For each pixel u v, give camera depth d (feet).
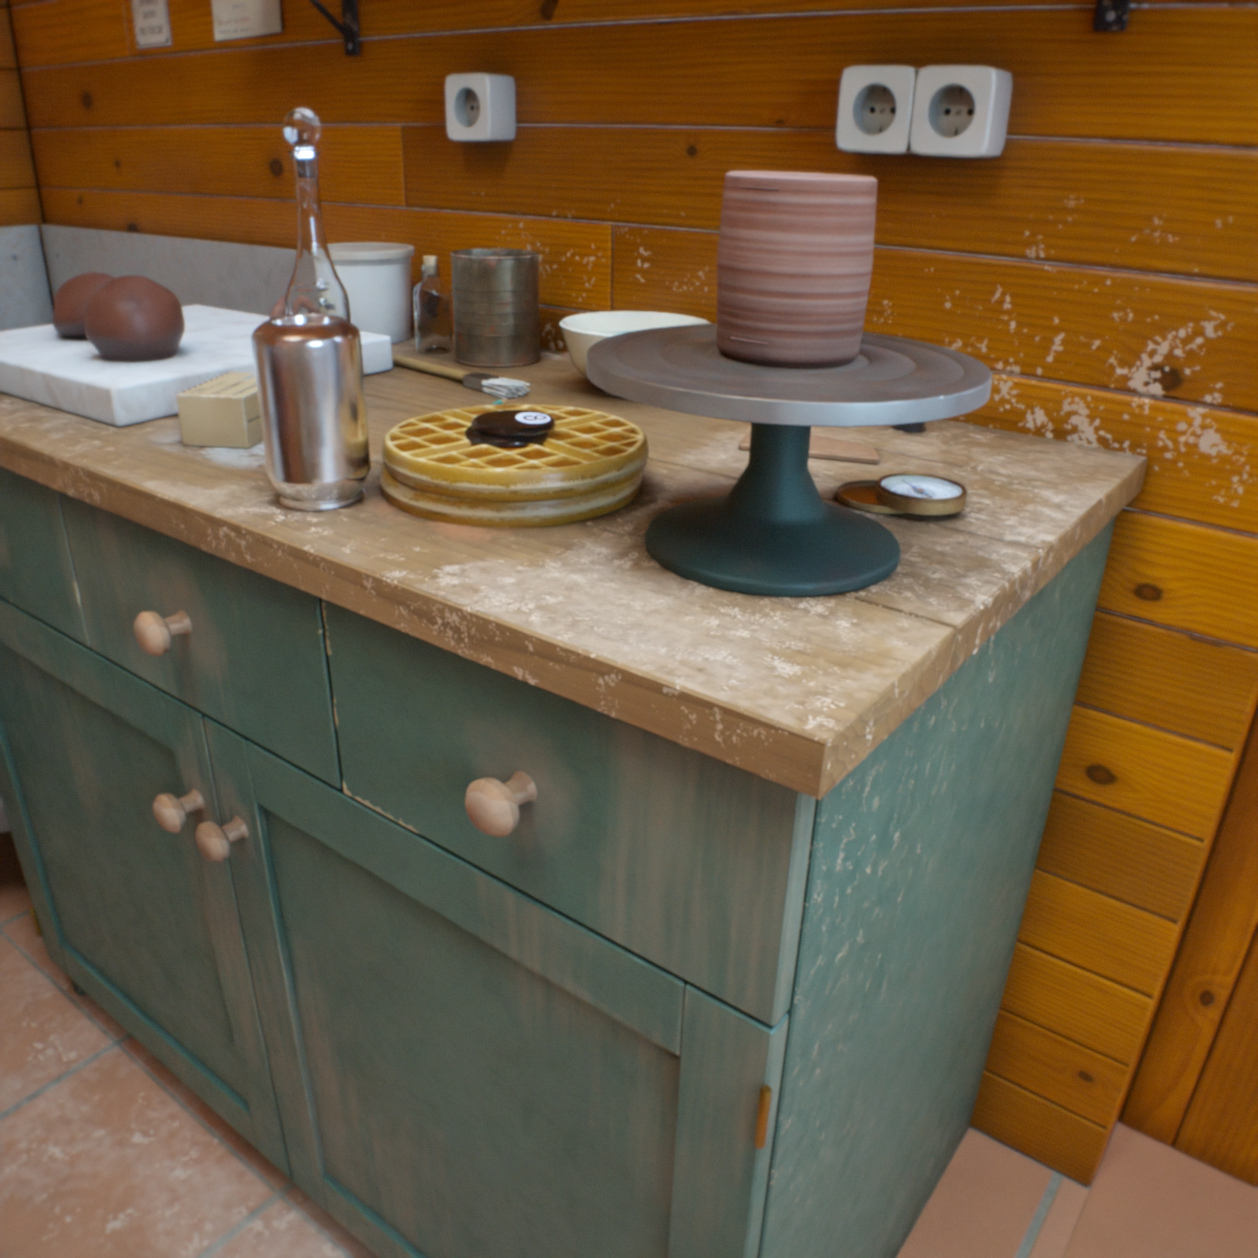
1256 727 3.140
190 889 3.079
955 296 2.913
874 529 2.011
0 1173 3.580
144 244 5.156
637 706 1.581
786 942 1.641
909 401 1.582
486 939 2.142
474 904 2.125
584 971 1.973
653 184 3.377
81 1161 3.645
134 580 2.577
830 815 1.619
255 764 2.504
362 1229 3.129
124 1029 4.215
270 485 2.325
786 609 1.773
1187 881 3.062
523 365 3.571
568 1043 2.128
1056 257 2.717
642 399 1.663
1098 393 2.769
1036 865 3.357
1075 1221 3.535
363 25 3.893
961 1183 3.673
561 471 2.056
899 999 2.344
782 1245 2.148
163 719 2.742
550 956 2.024
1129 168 2.541
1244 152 2.382
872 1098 2.416
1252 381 2.534
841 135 2.821
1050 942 3.418
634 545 2.031
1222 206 2.447
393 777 2.149
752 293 1.730
